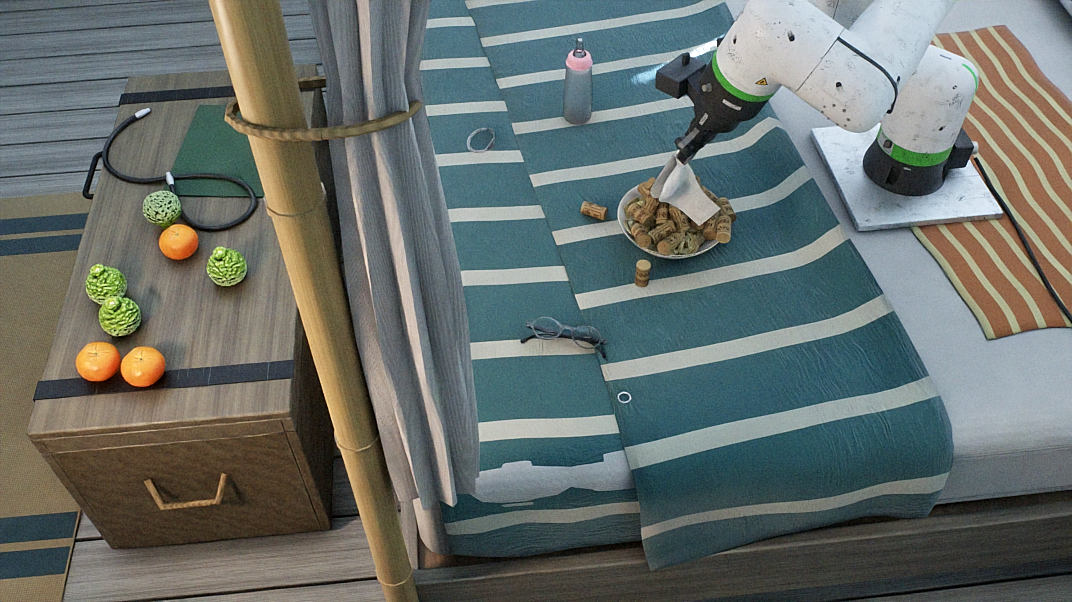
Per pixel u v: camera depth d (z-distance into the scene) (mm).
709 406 1475
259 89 746
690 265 1674
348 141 800
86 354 1614
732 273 1662
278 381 1647
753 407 1472
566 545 1497
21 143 2763
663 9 2201
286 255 899
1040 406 1485
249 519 1861
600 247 1702
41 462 2053
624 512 1463
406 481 1226
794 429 1447
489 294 1631
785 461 1429
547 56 2080
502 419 1465
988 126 1932
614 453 1429
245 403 1617
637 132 1911
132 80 2209
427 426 1121
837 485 1446
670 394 1494
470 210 1765
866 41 1226
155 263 1829
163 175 1993
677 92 1418
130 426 1589
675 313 1602
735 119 1364
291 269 912
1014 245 1711
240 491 1779
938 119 1647
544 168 1839
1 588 1864
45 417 1597
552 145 1884
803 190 1742
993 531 1605
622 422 1459
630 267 1671
